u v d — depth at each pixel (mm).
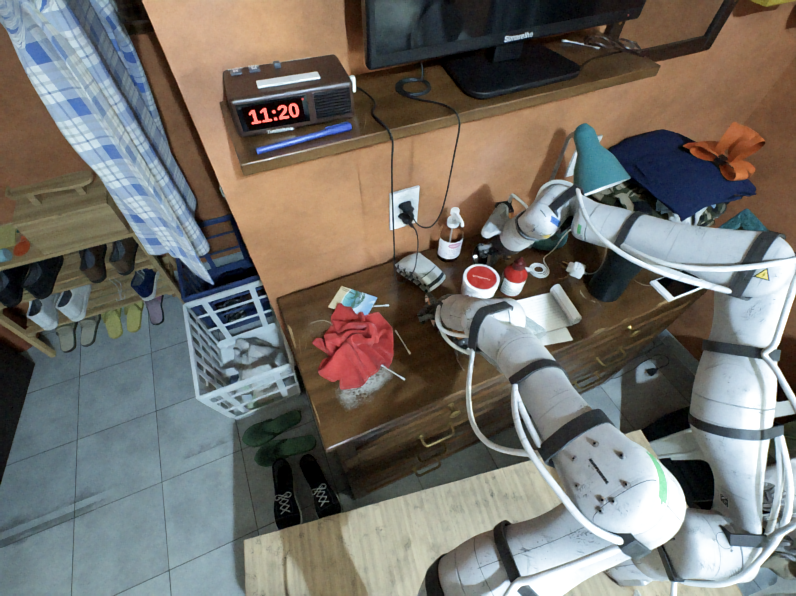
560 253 1159
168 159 1079
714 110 1256
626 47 728
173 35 566
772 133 1325
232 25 585
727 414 543
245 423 1738
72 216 1451
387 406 882
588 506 370
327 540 834
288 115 577
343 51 674
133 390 1826
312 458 1552
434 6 576
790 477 531
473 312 633
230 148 722
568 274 1112
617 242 638
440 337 988
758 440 530
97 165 755
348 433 847
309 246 990
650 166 1037
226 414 1659
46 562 1435
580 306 1047
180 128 1631
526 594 400
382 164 889
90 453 1660
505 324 595
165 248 1004
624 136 1170
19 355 1812
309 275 1072
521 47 705
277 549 824
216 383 1669
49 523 1508
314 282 1103
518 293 1055
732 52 1081
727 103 1256
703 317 1759
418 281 1067
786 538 1026
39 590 1387
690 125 1265
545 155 1091
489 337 599
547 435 440
